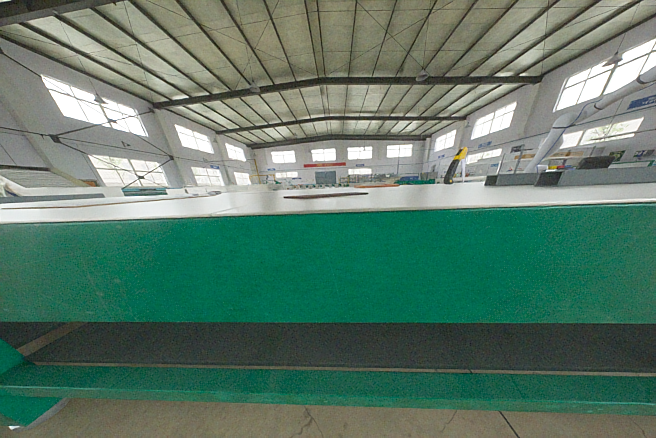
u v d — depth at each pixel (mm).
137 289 197
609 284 168
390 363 382
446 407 341
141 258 178
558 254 157
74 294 204
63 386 377
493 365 369
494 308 187
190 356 418
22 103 6293
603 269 161
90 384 379
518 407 330
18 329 527
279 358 404
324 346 429
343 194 302
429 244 158
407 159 23760
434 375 368
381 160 23946
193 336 475
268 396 352
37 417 455
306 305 197
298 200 252
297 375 379
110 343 464
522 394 330
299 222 154
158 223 160
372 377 369
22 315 225
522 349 401
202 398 367
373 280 178
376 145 23197
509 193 221
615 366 357
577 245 152
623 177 304
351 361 390
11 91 6089
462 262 164
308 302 194
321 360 395
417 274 172
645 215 139
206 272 182
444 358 388
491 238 153
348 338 449
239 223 157
